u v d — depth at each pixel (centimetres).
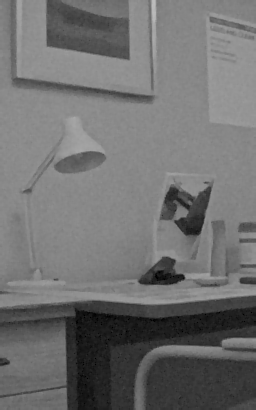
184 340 255.2
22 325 148.1
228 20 276.7
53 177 224.0
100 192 235.0
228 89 274.8
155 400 245.7
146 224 246.5
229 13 277.6
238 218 275.2
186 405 254.5
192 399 256.5
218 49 272.4
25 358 148.2
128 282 222.0
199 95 265.1
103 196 235.7
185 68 261.3
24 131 218.1
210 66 269.2
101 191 235.3
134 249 242.8
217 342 265.4
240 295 162.7
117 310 155.0
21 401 147.1
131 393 239.3
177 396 252.0
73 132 187.6
